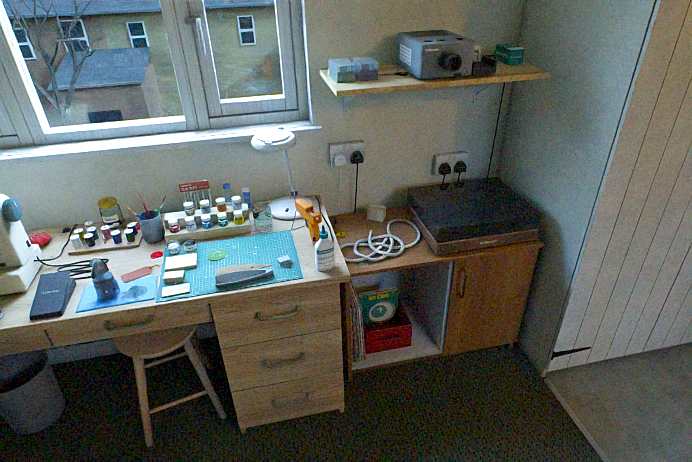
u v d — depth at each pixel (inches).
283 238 64.85
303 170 75.77
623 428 70.39
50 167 66.86
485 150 81.37
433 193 83.72
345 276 57.48
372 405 75.21
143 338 64.93
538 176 71.99
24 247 56.70
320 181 77.50
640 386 76.87
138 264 60.60
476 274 71.58
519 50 65.74
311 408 70.82
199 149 70.22
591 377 78.70
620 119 54.74
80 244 63.34
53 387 72.97
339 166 74.58
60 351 83.31
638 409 73.15
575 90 61.28
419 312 88.75
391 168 79.15
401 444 69.23
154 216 64.11
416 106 74.24
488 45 71.58
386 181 80.27
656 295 72.87
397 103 73.28
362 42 67.24
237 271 56.86
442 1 66.69
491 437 69.81
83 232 64.65
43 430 72.86
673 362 80.99
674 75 52.35
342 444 69.48
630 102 52.96
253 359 62.80
